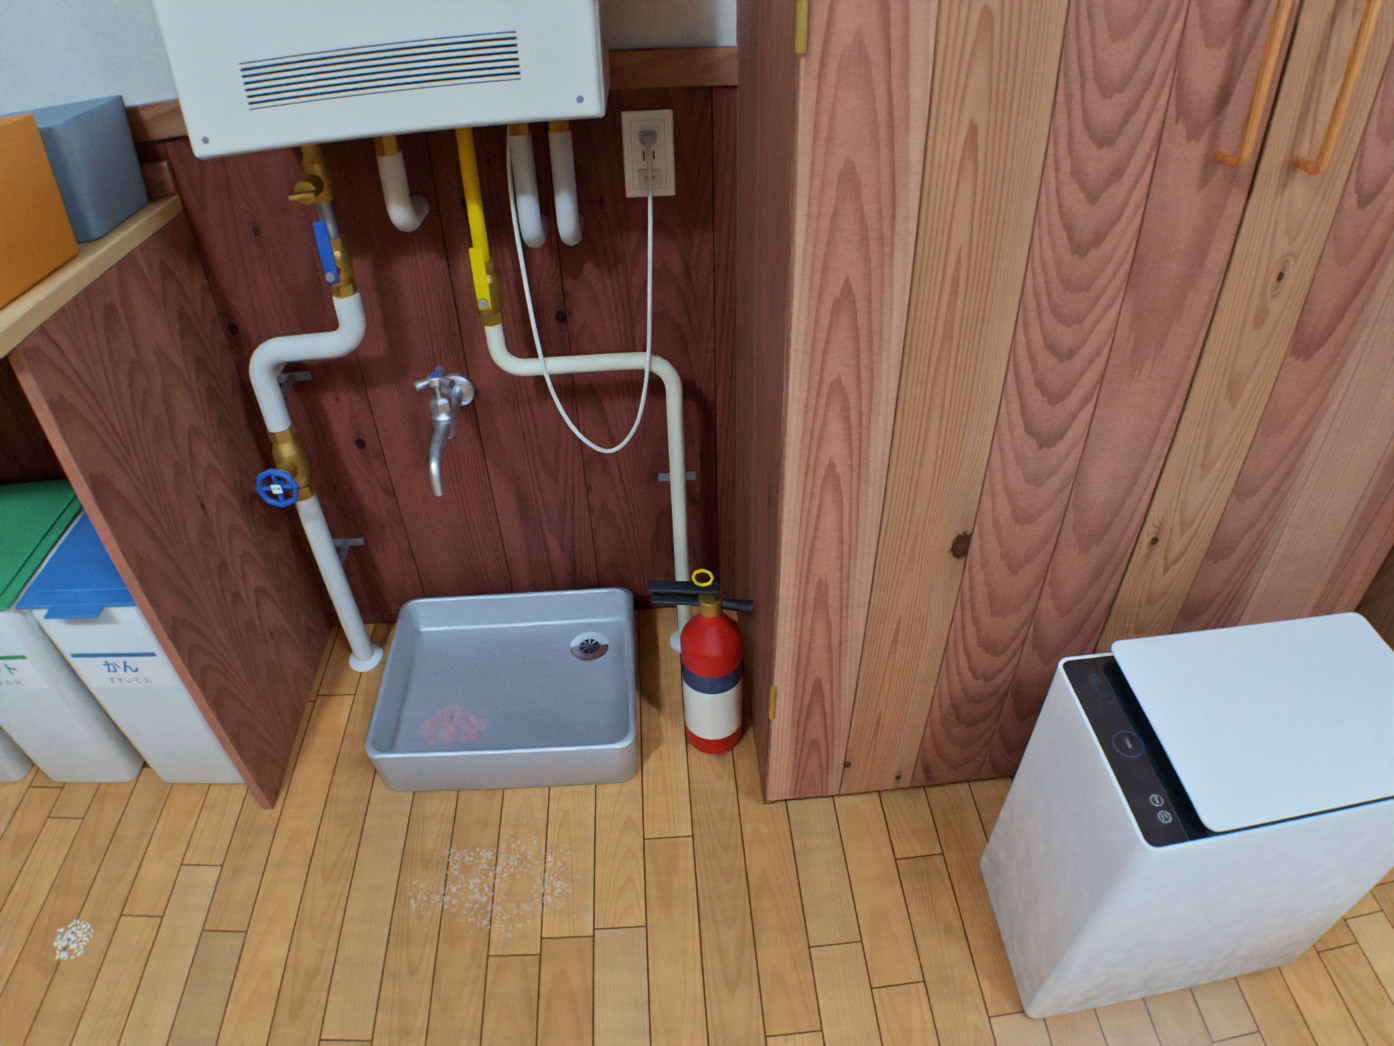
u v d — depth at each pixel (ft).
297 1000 3.404
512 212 3.493
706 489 4.860
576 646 4.990
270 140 2.720
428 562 5.032
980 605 3.371
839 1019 3.388
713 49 3.371
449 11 2.531
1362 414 2.912
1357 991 3.268
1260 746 2.606
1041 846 3.185
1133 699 2.876
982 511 3.063
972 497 3.018
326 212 3.357
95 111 2.956
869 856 4.015
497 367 4.272
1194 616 3.547
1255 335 2.666
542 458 4.640
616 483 4.784
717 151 3.684
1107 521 3.145
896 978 3.523
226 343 4.009
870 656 3.504
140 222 3.219
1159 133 2.221
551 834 4.134
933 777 4.119
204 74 2.547
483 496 4.764
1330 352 2.726
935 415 2.787
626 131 3.573
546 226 3.728
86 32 3.058
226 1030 3.269
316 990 3.448
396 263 3.873
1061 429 2.859
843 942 3.670
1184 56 2.082
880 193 2.305
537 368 3.910
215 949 3.564
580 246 3.913
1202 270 2.504
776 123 2.509
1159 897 2.628
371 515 4.781
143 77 3.210
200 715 3.907
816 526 3.044
